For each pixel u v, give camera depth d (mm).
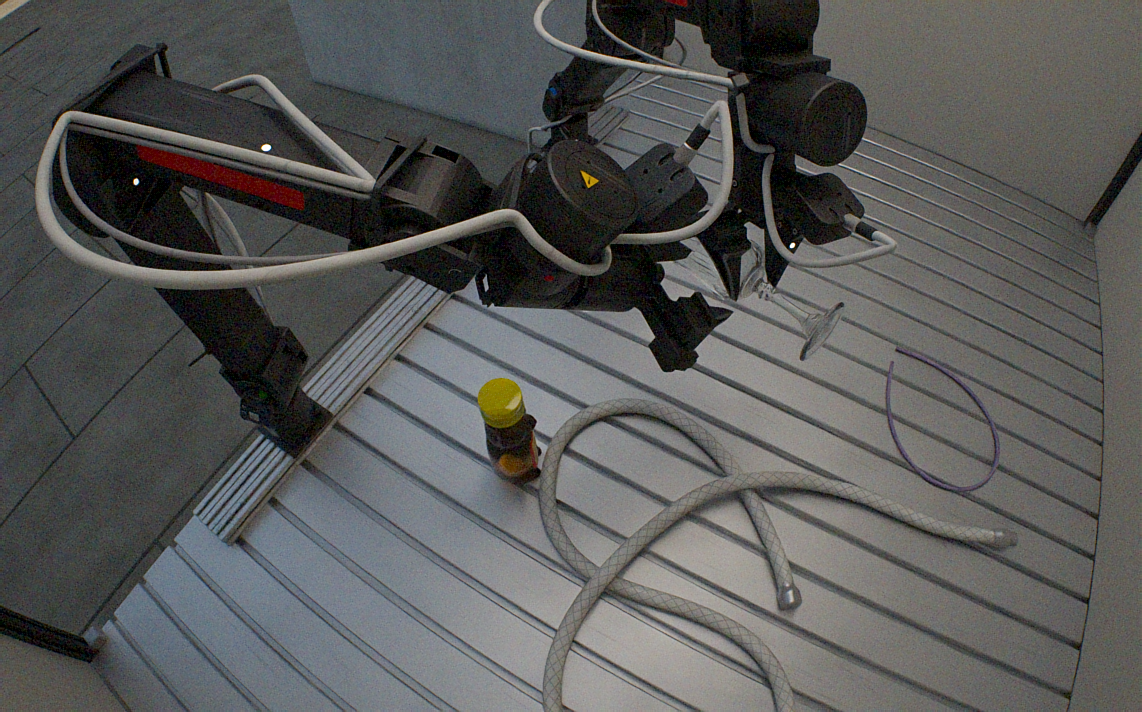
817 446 648
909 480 617
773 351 729
